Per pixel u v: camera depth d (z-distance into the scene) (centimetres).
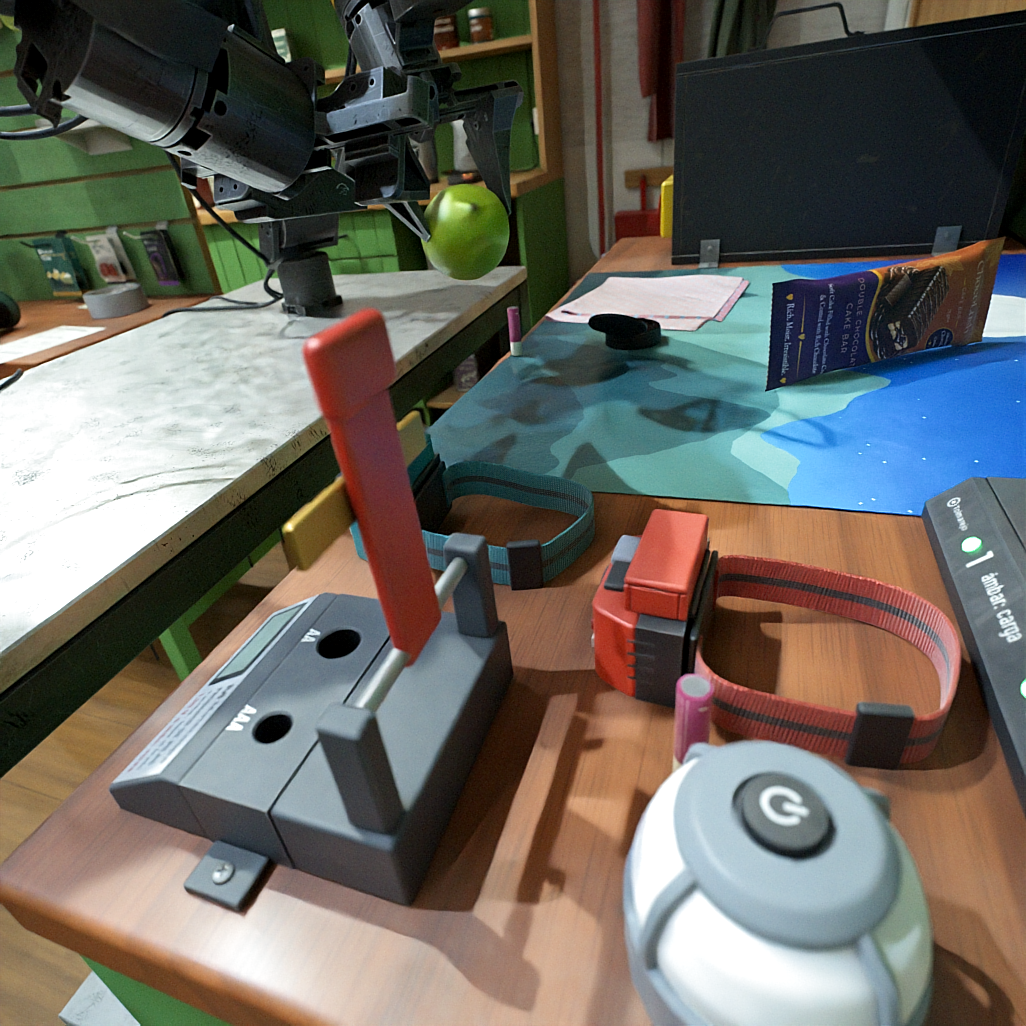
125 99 25.0
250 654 25.9
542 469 41.1
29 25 24.7
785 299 44.6
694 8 215.8
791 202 79.2
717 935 12.9
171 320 80.4
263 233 70.3
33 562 32.9
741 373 51.2
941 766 20.8
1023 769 19.1
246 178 31.6
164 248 137.5
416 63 44.4
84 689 30.6
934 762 20.9
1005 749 20.4
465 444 45.7
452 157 265.5
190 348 67.2
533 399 51.4
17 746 27.9
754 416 44.2
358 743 15.7
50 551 33.7
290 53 254.8
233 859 20.4
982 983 15.8
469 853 20.1
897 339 47.4
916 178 73.9
